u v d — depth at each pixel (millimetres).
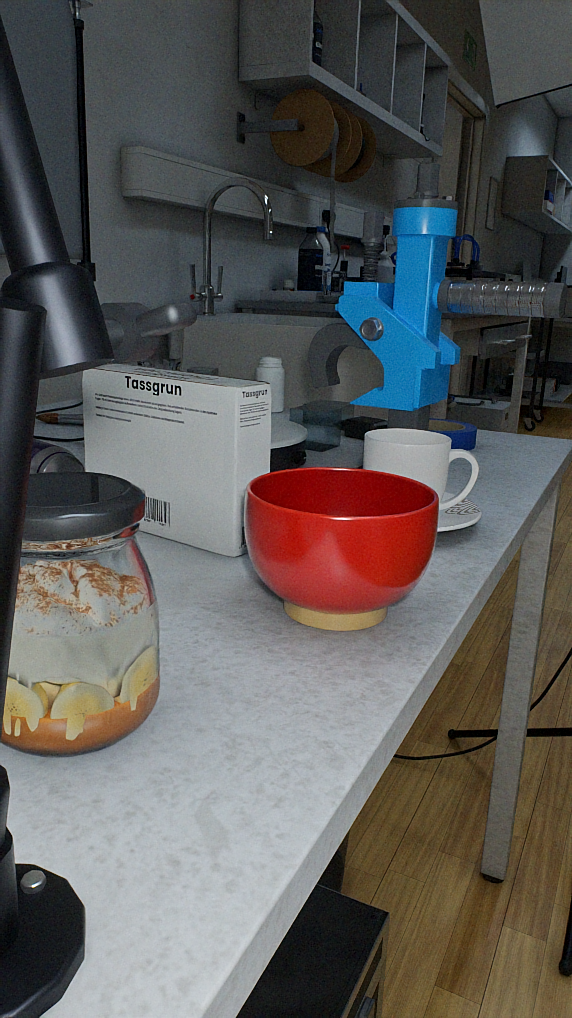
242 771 322
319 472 520
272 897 257
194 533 588
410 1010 1036
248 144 2334
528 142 6231
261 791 310
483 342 2606
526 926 1180
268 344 1767
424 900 1223
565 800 1477
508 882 1266
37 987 213
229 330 1802
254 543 446
